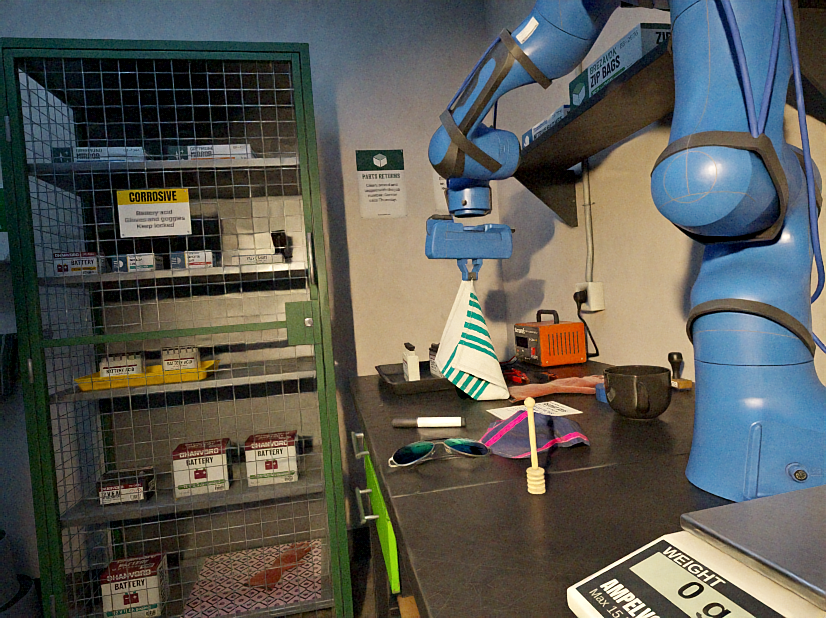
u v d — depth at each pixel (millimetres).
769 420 487
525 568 413
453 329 1060
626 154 1268
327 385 1566
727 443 514
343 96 2058
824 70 680
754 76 482
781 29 488
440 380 1184
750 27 487
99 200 1856
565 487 573
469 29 2152
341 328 2068
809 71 676
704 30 510
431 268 2134
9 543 1683
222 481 1522
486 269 2178
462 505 545
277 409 2013
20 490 1860
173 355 1672
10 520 1855
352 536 2085
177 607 1637
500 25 2002
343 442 2074
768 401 495
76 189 1677
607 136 1201
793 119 825
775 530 329
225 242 1970
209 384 1542
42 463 1421
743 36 489
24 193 1405
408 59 2105
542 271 1799
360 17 2067
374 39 2079
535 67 753
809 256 512
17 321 1407
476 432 823
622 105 997
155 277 1511
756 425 488
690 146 465
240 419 1988
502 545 453
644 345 1256
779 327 491
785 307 490
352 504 2084
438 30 2127
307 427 2035
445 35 2133
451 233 1000
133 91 1764
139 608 1588
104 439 1867
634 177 1243
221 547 1980
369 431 879
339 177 2059
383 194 2088
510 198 2039
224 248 1969
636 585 327
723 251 568
